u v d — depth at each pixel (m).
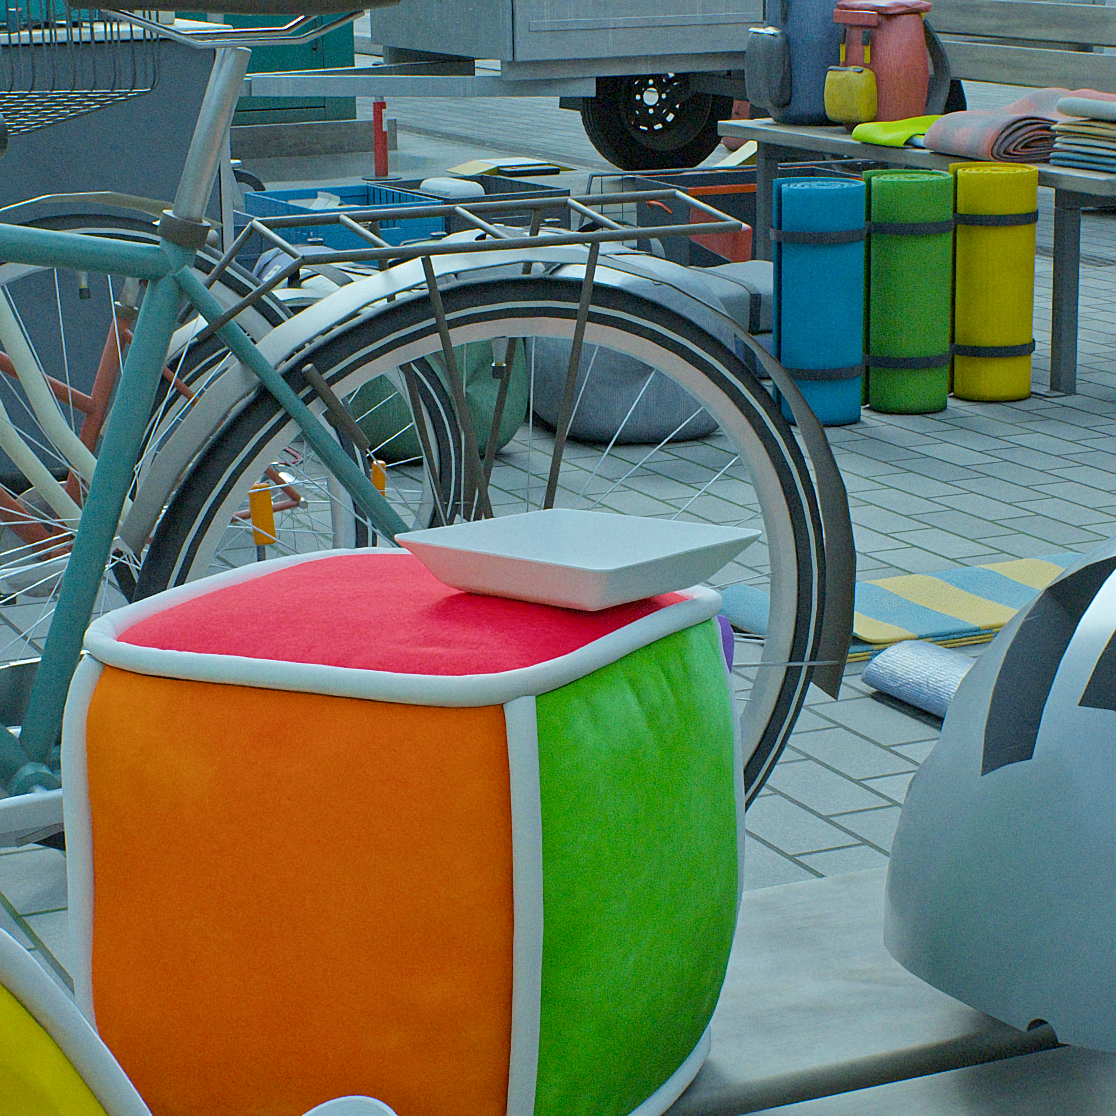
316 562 0.747
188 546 2.499
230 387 2.485
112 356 3.641
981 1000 0.706
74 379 4.892
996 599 4.153
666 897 0.682
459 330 2.547
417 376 3.842
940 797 0.728
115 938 0.682
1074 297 5.816
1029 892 0.692
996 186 5.672
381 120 10.136
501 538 0.718
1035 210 5.730
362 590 0.702
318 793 0.647
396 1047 0.649
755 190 7.290
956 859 0.714
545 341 5.443
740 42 8.758
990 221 5.675
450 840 0.638
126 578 3.746
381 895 0.642
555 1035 0.660
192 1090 0.678
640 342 2.629
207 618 0.691
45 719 2.504
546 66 8.588
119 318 3.632
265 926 0.654
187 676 0.668
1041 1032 0.781
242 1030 0.662
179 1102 0.683
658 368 2.651
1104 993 0.678
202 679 0.667
